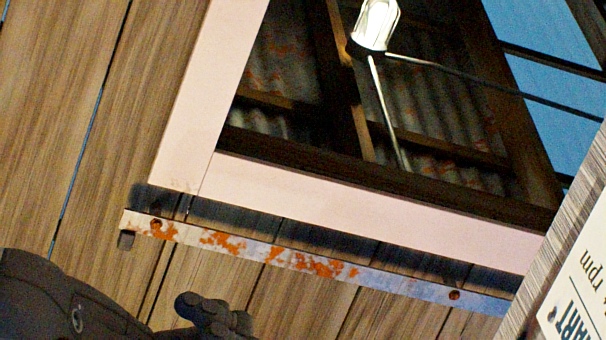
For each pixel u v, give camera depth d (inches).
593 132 179.63
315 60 165.34
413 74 173.35
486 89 172.19
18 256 23.68
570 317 33.57
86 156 91.47
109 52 88.03
